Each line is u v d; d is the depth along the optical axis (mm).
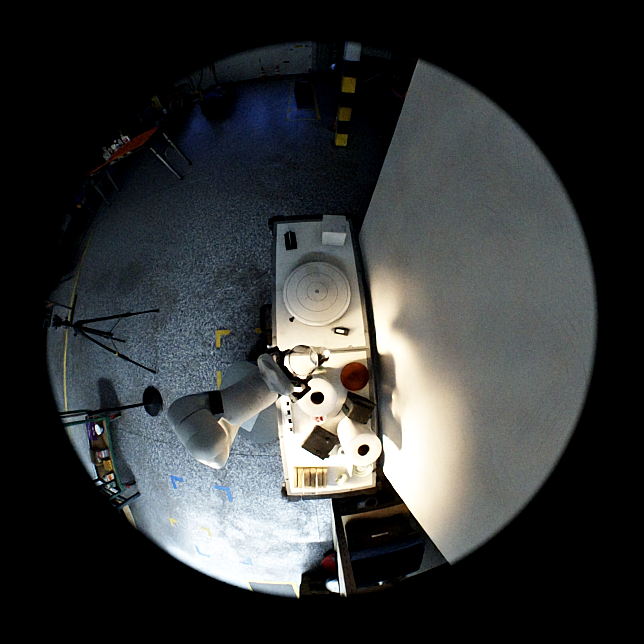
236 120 2278
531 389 165
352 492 717
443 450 358
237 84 2969
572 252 100
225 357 1470
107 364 1367
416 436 500
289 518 1181
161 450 1242
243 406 300
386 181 586
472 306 300
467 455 274
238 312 1550
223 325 1523
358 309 902
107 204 1857
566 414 103
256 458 1307
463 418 310
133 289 1556
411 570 418
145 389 1359
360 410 670
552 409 125
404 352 609
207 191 1838
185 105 2246
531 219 147
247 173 1904
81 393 1245
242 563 978
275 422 1112
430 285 440
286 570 990
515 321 203
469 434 283
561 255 115
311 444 732
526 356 181
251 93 2673
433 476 374
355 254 961
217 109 2189
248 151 2016
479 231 254
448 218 329
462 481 266
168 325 1499
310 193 1839
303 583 855
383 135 1940
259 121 2244
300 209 1786
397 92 1252
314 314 855
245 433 1086
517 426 177
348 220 1006
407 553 535
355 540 574
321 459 718
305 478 705
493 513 158
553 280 133
